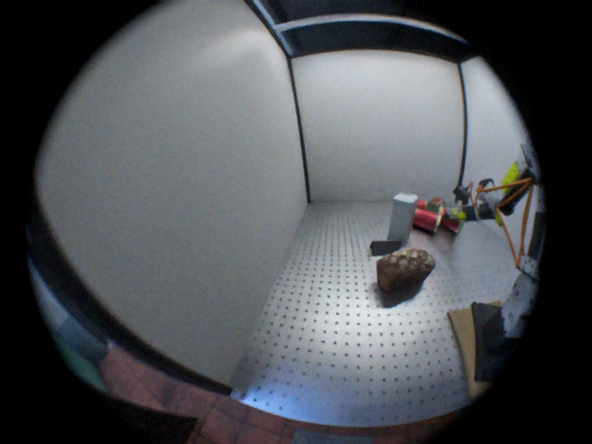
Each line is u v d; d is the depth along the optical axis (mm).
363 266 451
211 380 154
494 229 379
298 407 166
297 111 740
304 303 376
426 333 220
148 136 113
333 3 341
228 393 178
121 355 766
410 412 103
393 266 313
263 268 388
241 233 297
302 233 688
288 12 442
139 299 108
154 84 98
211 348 193
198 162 188
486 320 150
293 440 396
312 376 216
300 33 684
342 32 658
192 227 185
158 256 136
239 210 290
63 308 443
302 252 568
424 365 166
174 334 139
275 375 226
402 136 655
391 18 194
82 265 61
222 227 244
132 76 71
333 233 648
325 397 176
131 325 93
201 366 164
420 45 558
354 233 621
